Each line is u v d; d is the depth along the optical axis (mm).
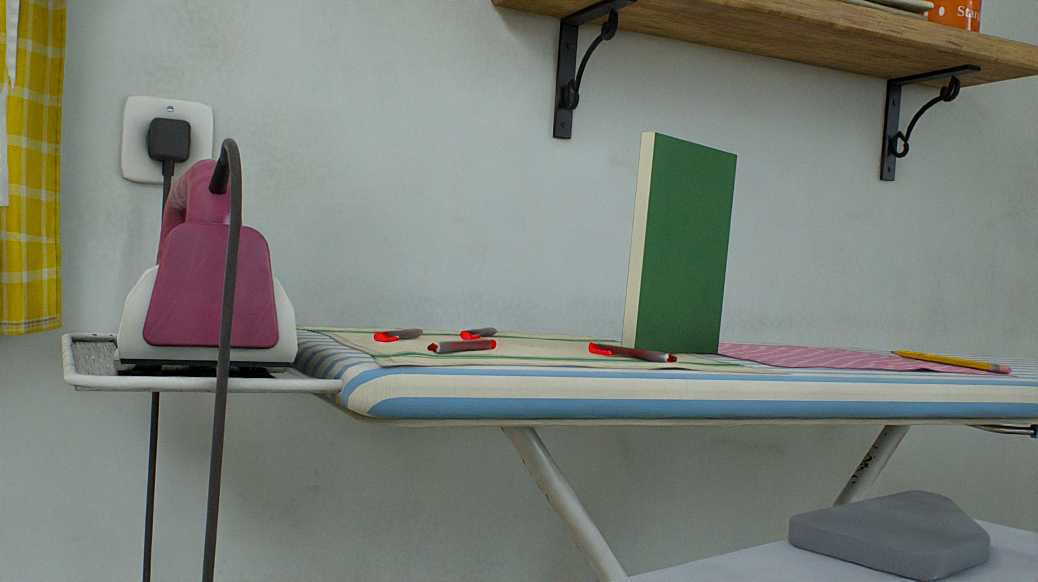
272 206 1037
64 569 971
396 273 1096
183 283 637
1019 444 1516
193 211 655
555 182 1171
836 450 1367
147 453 998
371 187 1079
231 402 1029
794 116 1310
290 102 1039
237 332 653
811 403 782
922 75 1315
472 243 1131
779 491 1330
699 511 1278
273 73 1031
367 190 1078
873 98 1364
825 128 1332
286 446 1055
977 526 372
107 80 966
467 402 662
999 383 877
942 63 1255
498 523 1161
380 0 1074
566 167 1176
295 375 727
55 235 922
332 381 657
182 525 1015
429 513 1125
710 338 953
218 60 1008
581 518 868
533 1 1095
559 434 1189
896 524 366
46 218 919
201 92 1002
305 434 1063
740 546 1308
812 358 993
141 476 996
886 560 337
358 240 1076
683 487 1266
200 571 1024
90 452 976
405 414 648
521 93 1147
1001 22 1458
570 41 1162
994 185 1468
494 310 1146
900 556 333
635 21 1151
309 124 1048
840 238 1352
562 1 1087
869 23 1136
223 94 1011
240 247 651
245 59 1018
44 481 960
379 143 1081
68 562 972
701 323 939
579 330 1193
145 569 956
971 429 1472
